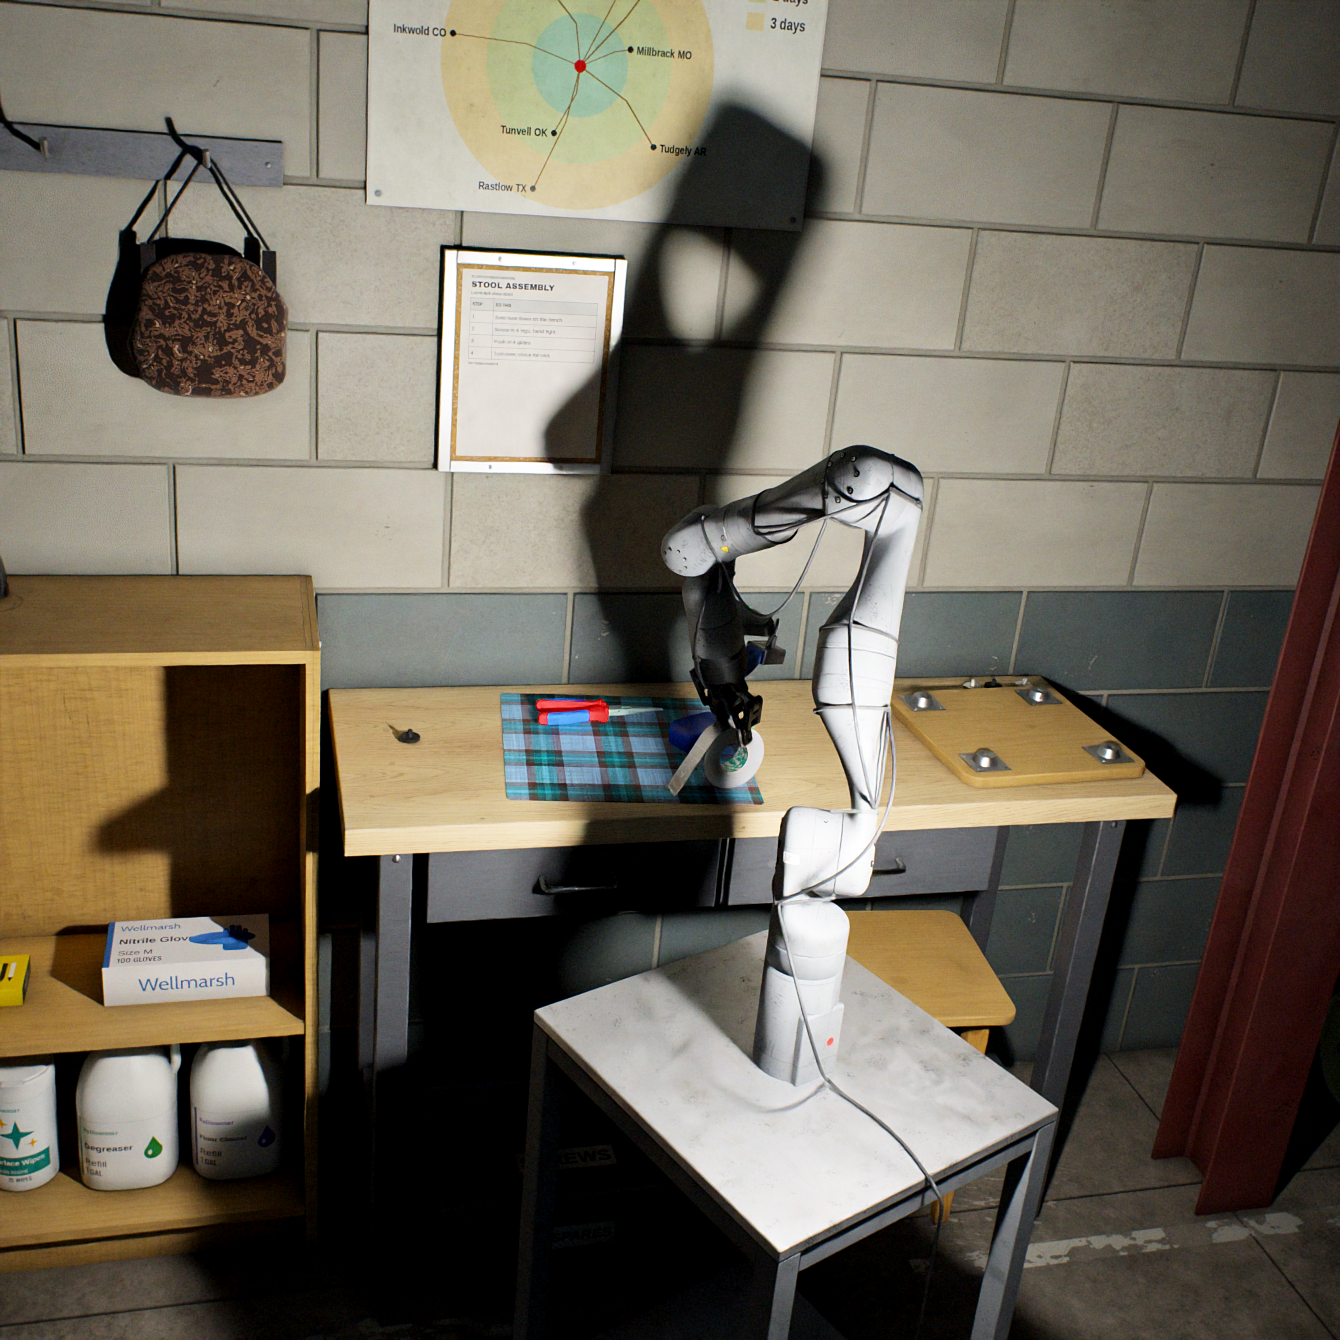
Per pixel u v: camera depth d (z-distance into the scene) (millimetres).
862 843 1690
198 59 2050
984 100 2339
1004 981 3026
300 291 2197
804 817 1709
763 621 2116
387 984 2175
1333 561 2448
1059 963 2517
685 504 2470
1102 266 2493
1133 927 3057
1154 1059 3167
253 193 2131
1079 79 2364
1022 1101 1803
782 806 2197
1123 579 2735
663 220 2283
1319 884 2507
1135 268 2509
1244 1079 2639
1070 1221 2700
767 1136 1705
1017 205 2417
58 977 2359
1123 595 2748
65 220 2085
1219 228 2519
